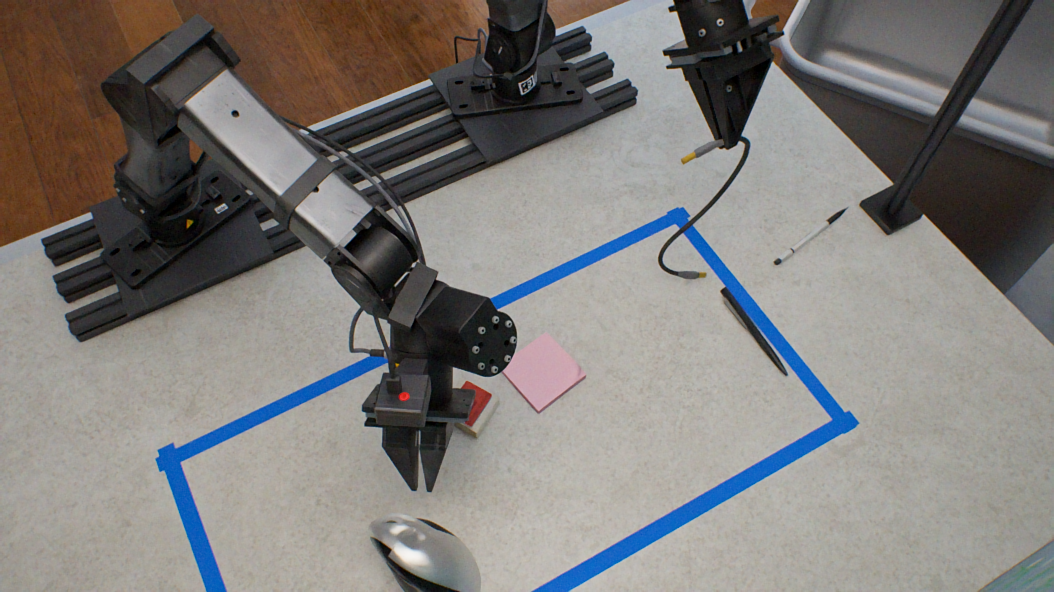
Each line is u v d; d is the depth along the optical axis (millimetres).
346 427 1006
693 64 826
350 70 2413
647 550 930
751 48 793
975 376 1039
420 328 789
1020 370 1043
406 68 2417
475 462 983
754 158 1218
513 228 1155
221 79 713
